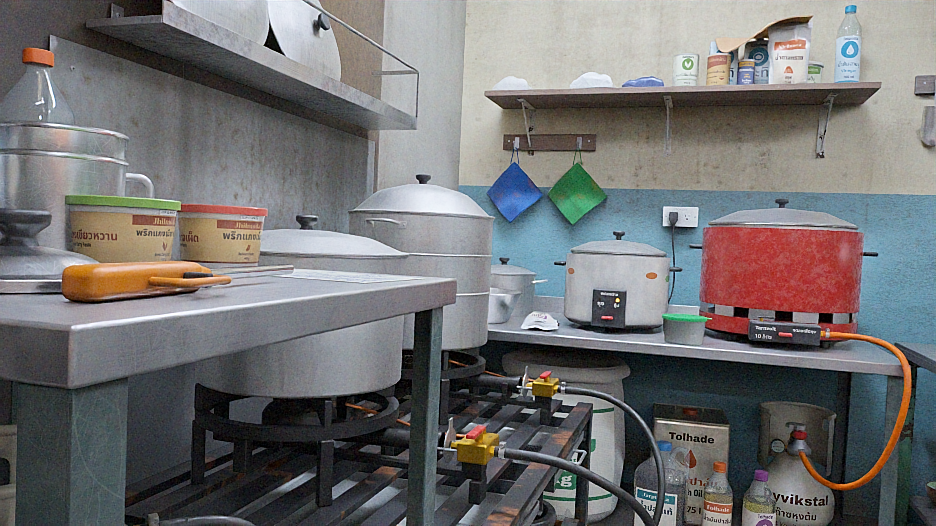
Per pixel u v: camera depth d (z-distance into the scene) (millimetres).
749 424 2530
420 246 1586
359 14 1965
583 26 2681
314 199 1780
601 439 2206
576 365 2563
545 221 2741
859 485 1794
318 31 1604
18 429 349
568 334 2082
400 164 2287
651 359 2629
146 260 691
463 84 2831
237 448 1096
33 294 448
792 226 1988
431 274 1593
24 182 751
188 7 1177
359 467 1321
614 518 2308
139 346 361
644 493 2089
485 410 1813
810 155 2452
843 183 2422
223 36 1185
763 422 2198
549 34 2722
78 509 345
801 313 1974
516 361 2290
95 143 781
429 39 2466
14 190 752
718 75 2329
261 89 1525
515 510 1126
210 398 1183
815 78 2322
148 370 368
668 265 2224
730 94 2336
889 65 2373
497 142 2793
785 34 2269
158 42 1170
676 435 2277
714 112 2545
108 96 1151
